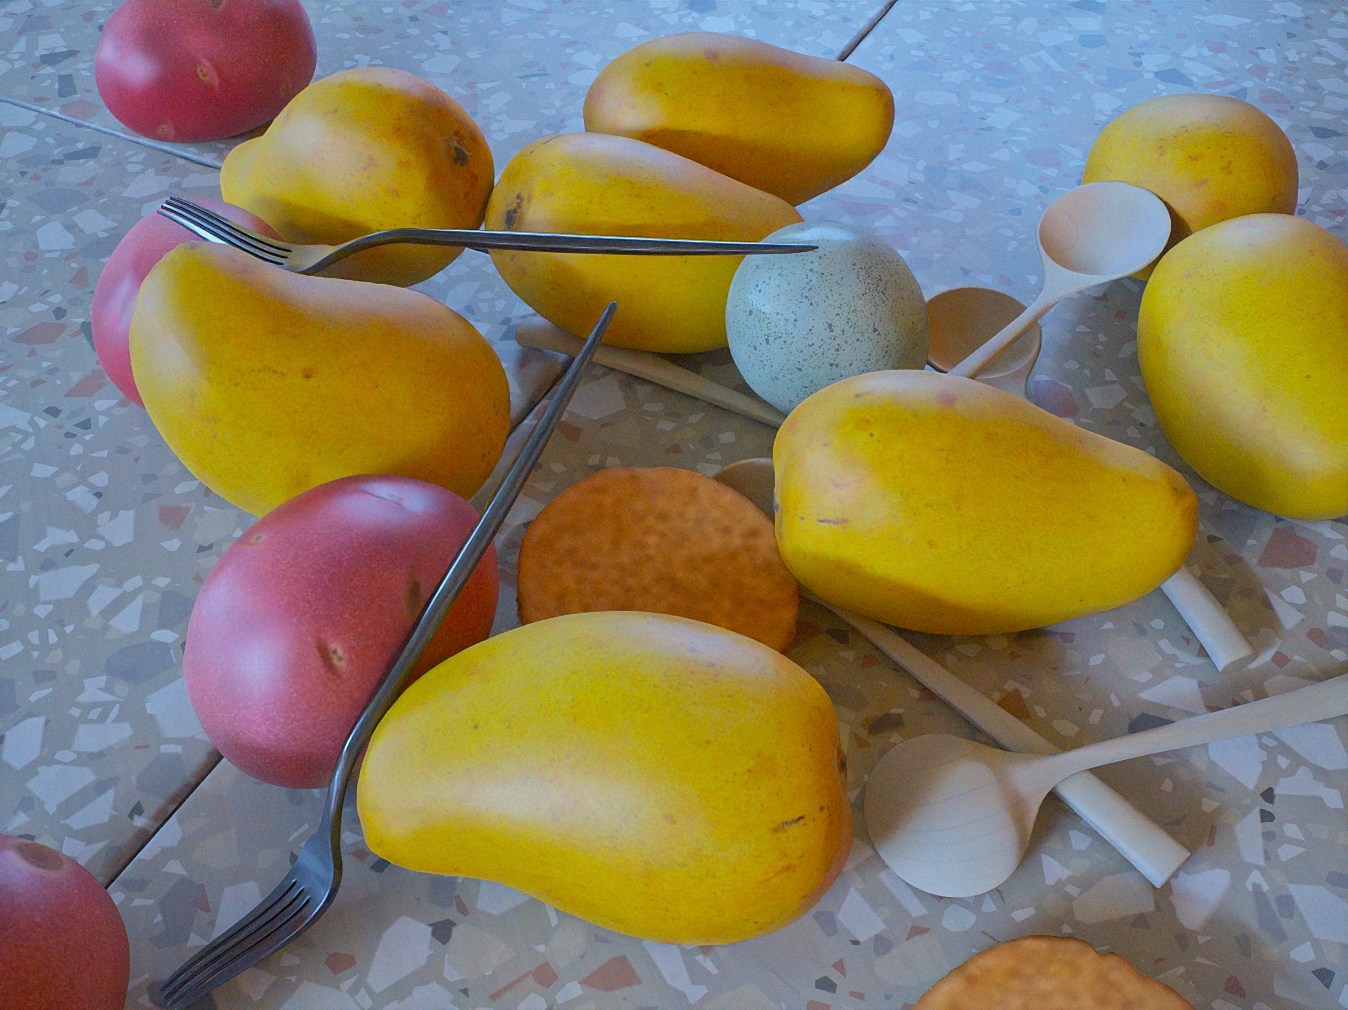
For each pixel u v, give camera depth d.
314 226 0.482
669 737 0.325
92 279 0.542
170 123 0.581
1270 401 0.438
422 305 0.420
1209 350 0.452
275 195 0.485
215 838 0.377
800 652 0.425
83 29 0.674
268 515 0.374
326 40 0.673
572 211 0.465
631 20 0.694
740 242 0.444
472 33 0.681
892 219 0.583
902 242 0.572
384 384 0.402
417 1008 0.346
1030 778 0.378
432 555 0.369
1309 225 0.474
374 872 0.371
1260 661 0.428
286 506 0.374
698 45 0.521
